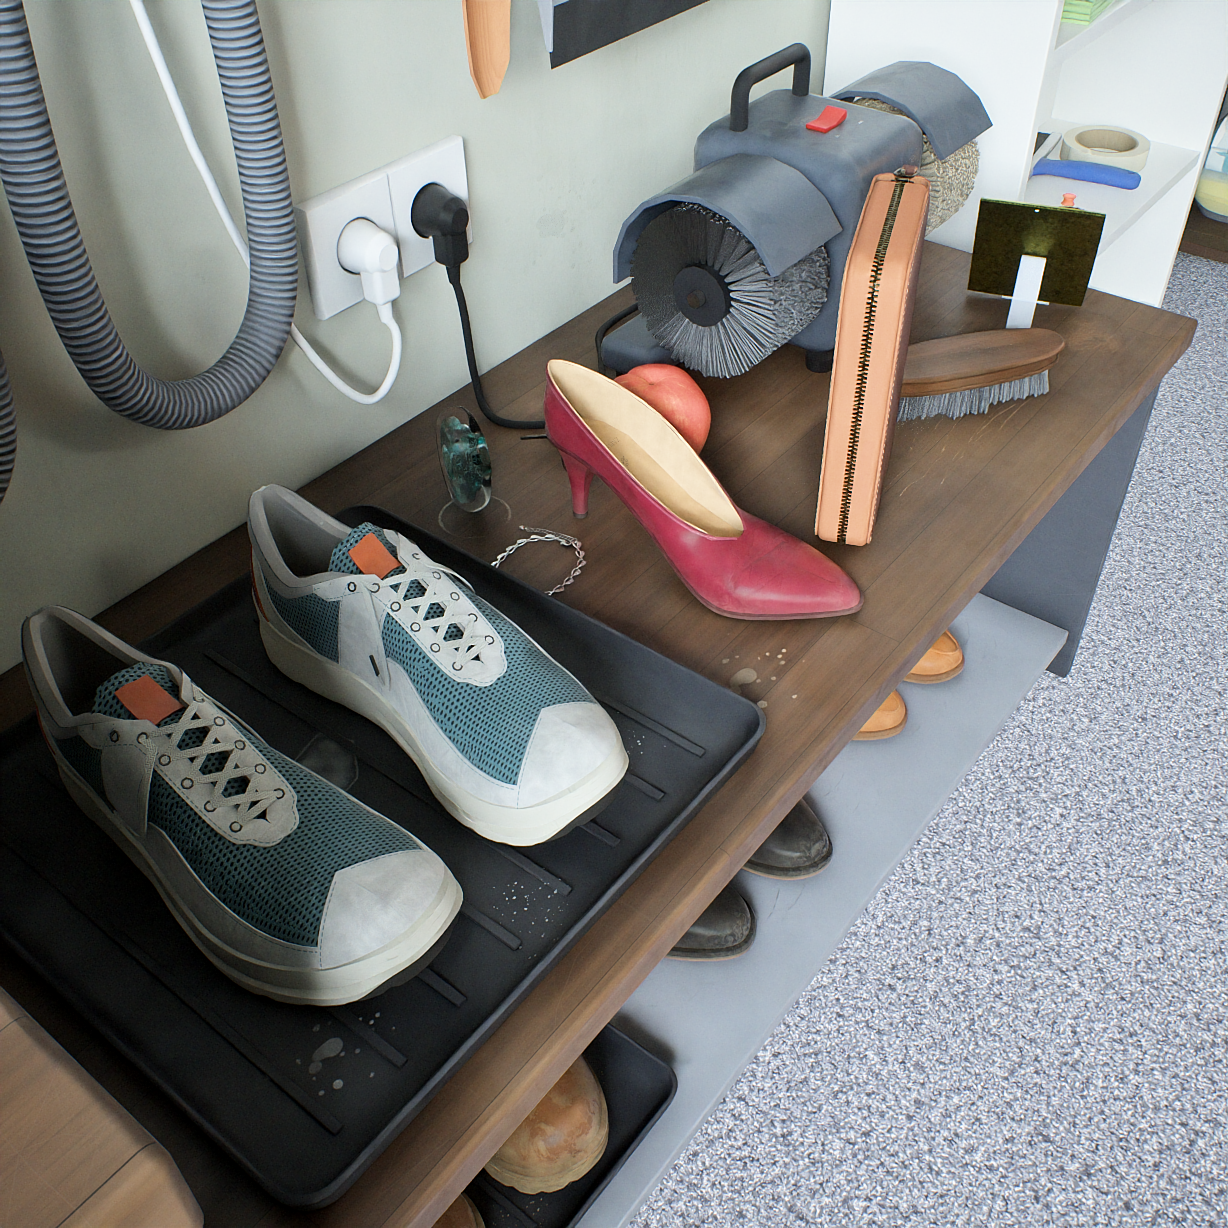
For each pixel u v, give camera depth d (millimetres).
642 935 638
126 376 696
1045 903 1166
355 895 578
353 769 718
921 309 1114
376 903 574
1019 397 1004
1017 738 1319
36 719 734
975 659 1312
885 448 809
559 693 677
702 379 1034
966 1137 1003
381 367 954
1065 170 1641
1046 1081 1036
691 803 673
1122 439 1181
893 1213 960
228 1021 601
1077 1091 1029
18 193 612
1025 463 937
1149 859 1201
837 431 798
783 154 948
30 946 630
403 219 895
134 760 597
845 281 736
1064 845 1215
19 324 709
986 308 1114
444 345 1001
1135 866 1195
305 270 857
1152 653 1410
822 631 804
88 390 761
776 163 925
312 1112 564
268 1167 546
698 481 846
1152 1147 994
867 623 809
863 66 1237
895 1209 962
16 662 800
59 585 802
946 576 842
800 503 906
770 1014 1012
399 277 915
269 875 589
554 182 1026
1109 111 1756
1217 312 1981
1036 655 1314
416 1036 593
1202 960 1118
